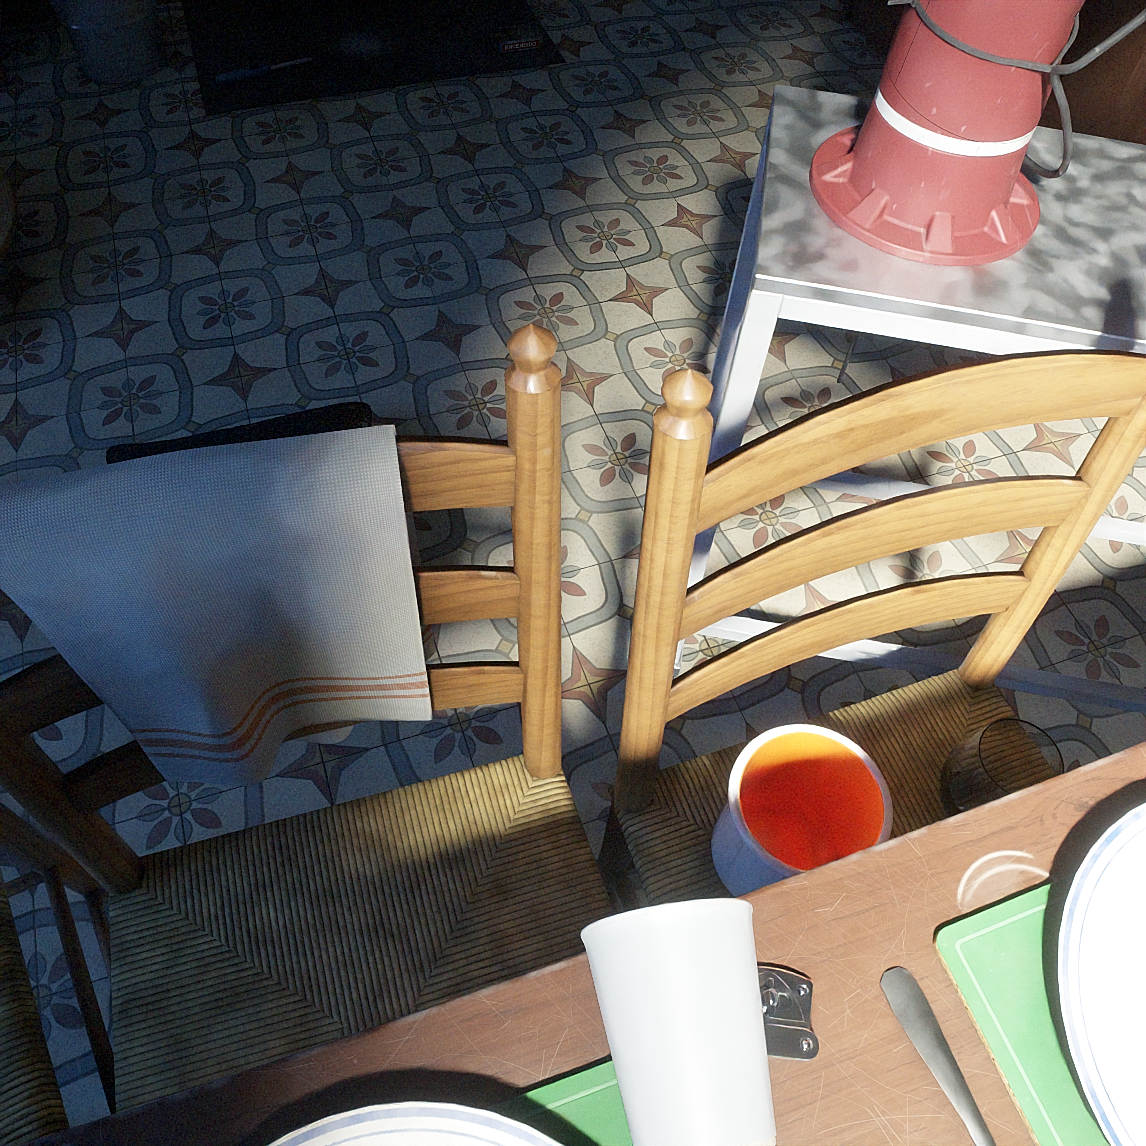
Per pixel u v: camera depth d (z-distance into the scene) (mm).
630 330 1832
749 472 548
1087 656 1462
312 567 542
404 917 779
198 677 575
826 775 779
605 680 1402
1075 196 854
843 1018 453
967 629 1481
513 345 488
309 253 1921
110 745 1308
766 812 840
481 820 827
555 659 709
